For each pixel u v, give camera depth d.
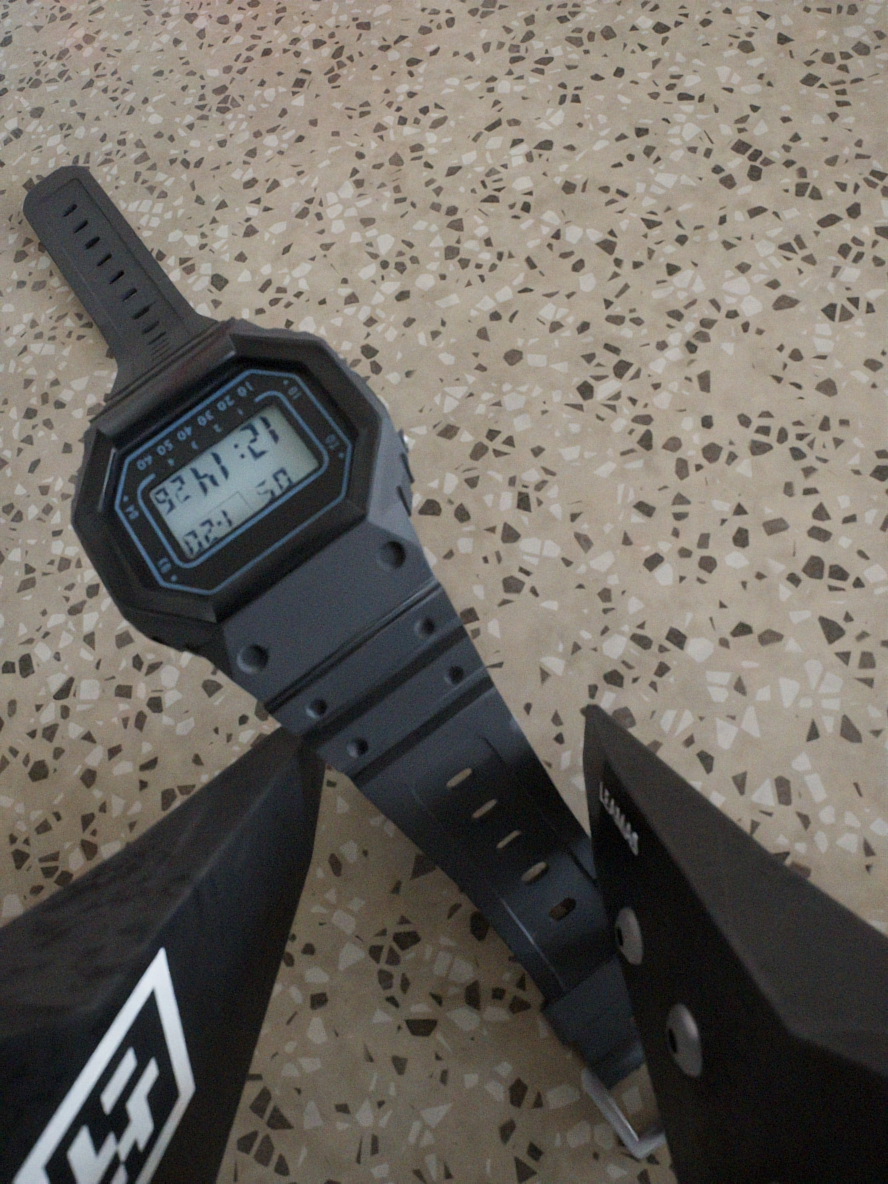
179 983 0.067
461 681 0.095
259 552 0.089
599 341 0.133
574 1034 0.096
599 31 0.155
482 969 0.107
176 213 0.161
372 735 0.094
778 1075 0.053
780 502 0.119
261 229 0.155
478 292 0.141
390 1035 0.106
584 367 0.132
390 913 0.111
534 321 0.137
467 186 0.149
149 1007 0.062
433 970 0.108
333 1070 0.106
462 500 0.129
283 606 0.086
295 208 0.155
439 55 0.161
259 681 0.088
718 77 0.146
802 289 0.129
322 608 0.087
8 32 0.191
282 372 0.096
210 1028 0.074
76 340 0.155
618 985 0.097
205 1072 0.073
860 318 0.126
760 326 0.129
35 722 0.131
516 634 0.120
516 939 0.103
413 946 0.109
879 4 0.145
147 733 0.126
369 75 0.163
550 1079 0.101
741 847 0.073
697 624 0.116
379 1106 0.104
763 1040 0.055
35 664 0.134
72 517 0.093
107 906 0.066
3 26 0.193
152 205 0.163
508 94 0.154
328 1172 0.102
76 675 0.132
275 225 0.155
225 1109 0.078
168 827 0.078
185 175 0.164
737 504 0.120
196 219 0.159
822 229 0.132
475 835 0.101
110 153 0.170
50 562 0.140
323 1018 0.108
